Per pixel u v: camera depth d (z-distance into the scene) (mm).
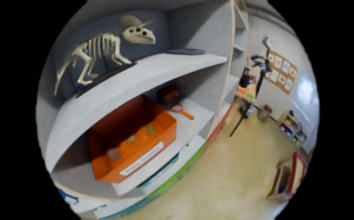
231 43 231
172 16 299
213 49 305
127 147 360
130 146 365
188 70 163
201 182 1000
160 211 676
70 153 99
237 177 937
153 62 195
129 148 357
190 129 432
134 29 142
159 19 300
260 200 426
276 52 743
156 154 324
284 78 883
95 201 116
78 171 94
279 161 772
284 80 906
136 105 458
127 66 186
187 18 267
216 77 379
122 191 209
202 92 497
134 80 112
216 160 1226
